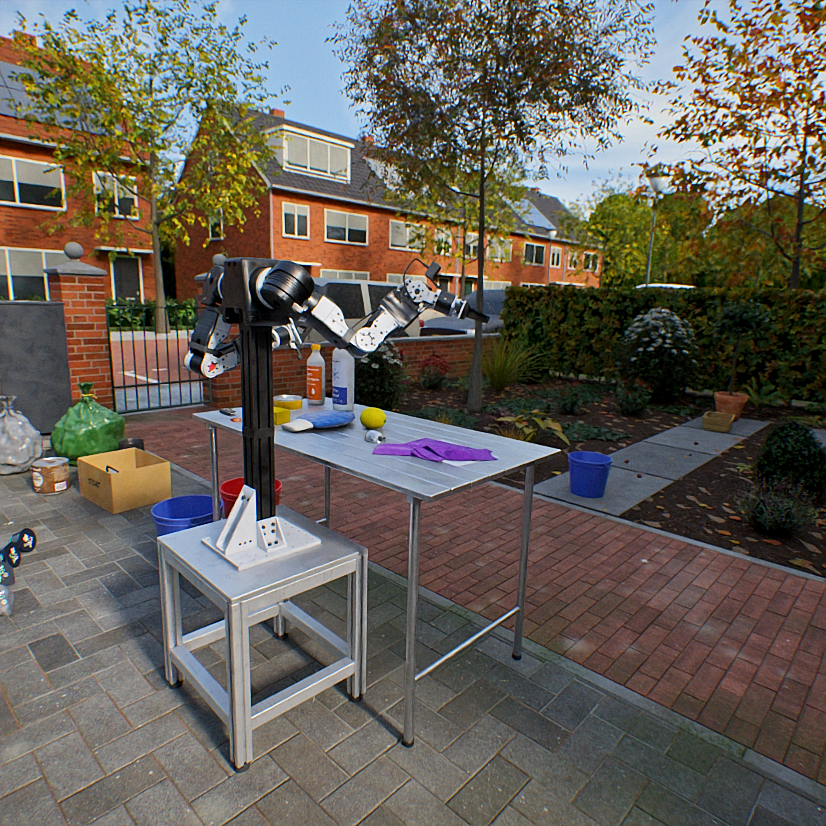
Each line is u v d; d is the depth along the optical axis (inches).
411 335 406.77
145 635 75.69
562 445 182.16
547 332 313.25
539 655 73.83
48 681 66.38
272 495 60.65
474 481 54.51
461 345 331.51
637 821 50.56
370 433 67.79
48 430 174.57
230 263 54.75
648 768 56.35
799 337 248.59
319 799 51.88
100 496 119.14
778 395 238.72
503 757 57.27
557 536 111.36
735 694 67.58
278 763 55.76
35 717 60.70
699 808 52.08
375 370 206.01
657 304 288.74
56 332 172.01
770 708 65.48
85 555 97.82
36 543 101.97
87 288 182.42
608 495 135.47
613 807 51.85
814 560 104.13
